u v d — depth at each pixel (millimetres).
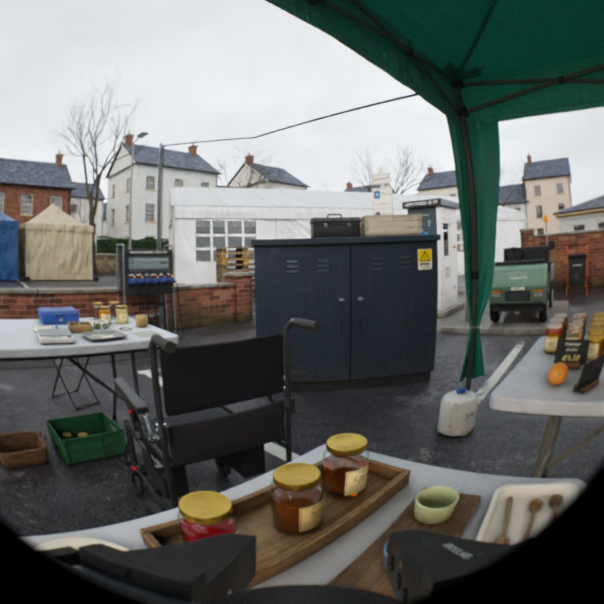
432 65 1828
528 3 1379
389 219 3112
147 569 56
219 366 1076
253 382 1141
